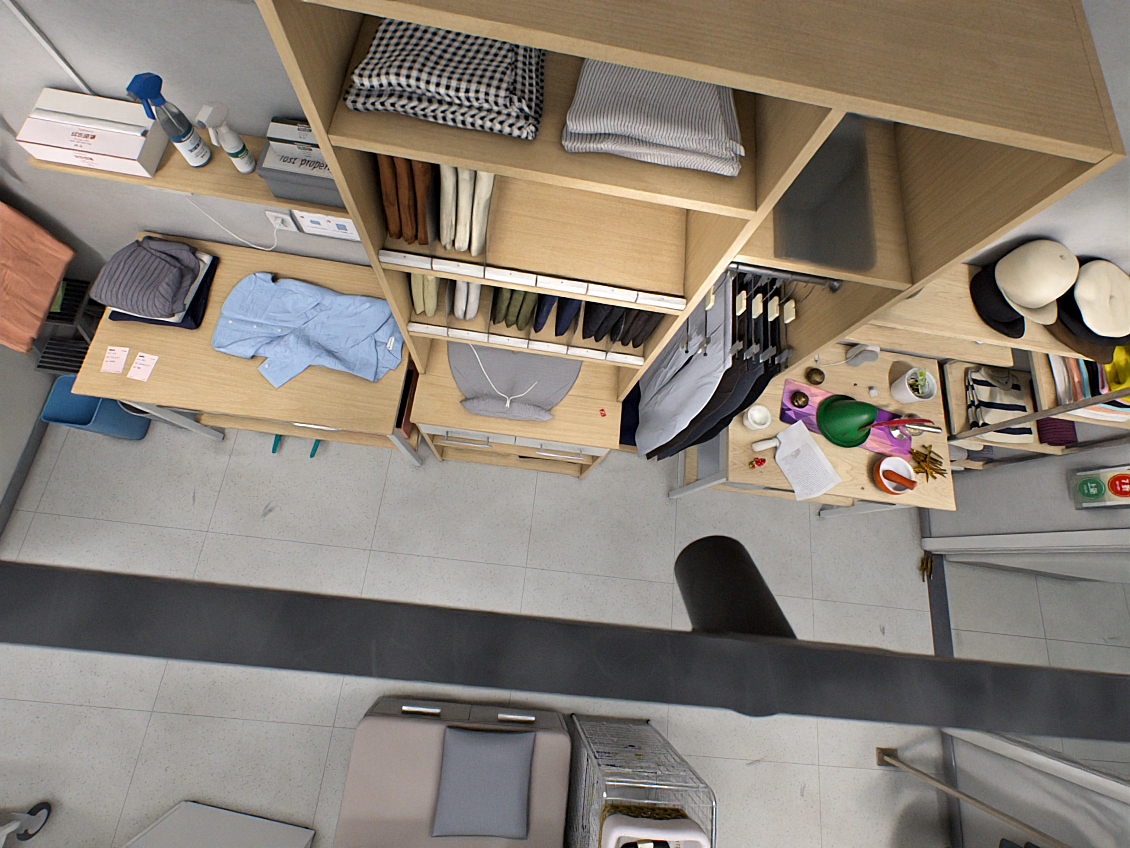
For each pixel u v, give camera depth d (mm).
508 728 1982
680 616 2556
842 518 2816
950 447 2370
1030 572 2775
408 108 796
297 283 1856
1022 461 2296
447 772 1842
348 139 801
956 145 946
